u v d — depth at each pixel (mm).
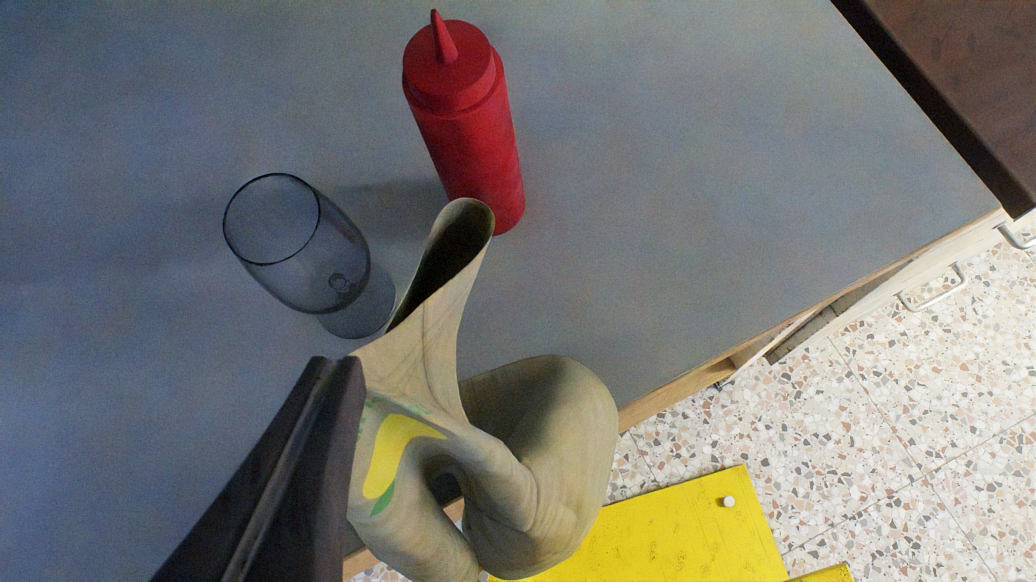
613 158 520
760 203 499
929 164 497
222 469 472
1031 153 493
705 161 513
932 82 518
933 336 1225
